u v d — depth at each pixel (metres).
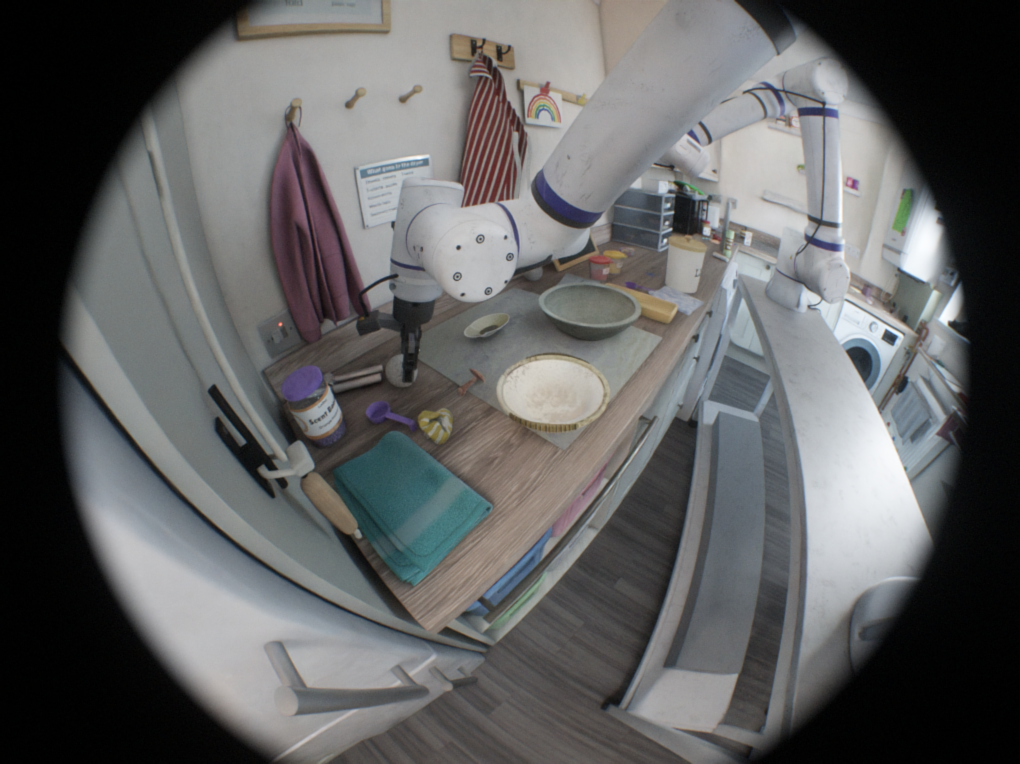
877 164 0.721
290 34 0.222
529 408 0.537
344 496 0.402
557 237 0.390
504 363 0.661
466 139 0.661
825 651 0.123
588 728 0.530
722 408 1.428
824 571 0.205
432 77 0.518
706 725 0.349
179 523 0.077
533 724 0.568
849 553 0.204
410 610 0.286
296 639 0.133
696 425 1.601
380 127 0.517
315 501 0.233
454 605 0.295
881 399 1.105
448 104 0.597
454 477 0.418
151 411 0.068
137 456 0.065
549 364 0.564
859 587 0.158
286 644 0.125
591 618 0.913
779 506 1.110
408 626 0.312
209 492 0.098
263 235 0.447
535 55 0.660
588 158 0.262
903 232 0.682
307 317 0.560
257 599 0.107
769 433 1.498
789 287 0.788
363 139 0.506
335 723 0.222
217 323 0.294
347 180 0.534
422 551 0.337
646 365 0.633
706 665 0.476
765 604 0.749
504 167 0.683
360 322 0.508
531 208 0.367
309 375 0.448
